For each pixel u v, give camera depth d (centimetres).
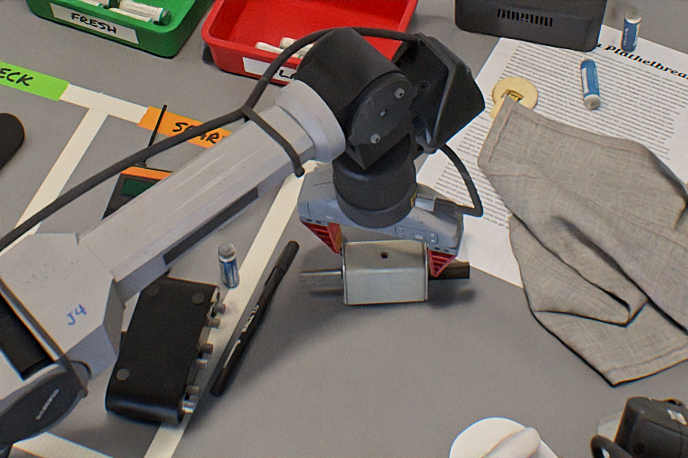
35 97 138.3
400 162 101.2
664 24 140.9
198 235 90.9
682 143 131.4
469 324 120.2
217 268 124.8
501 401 115.5
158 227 89.6
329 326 120.6
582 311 119.2
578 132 132.4
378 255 119.2
